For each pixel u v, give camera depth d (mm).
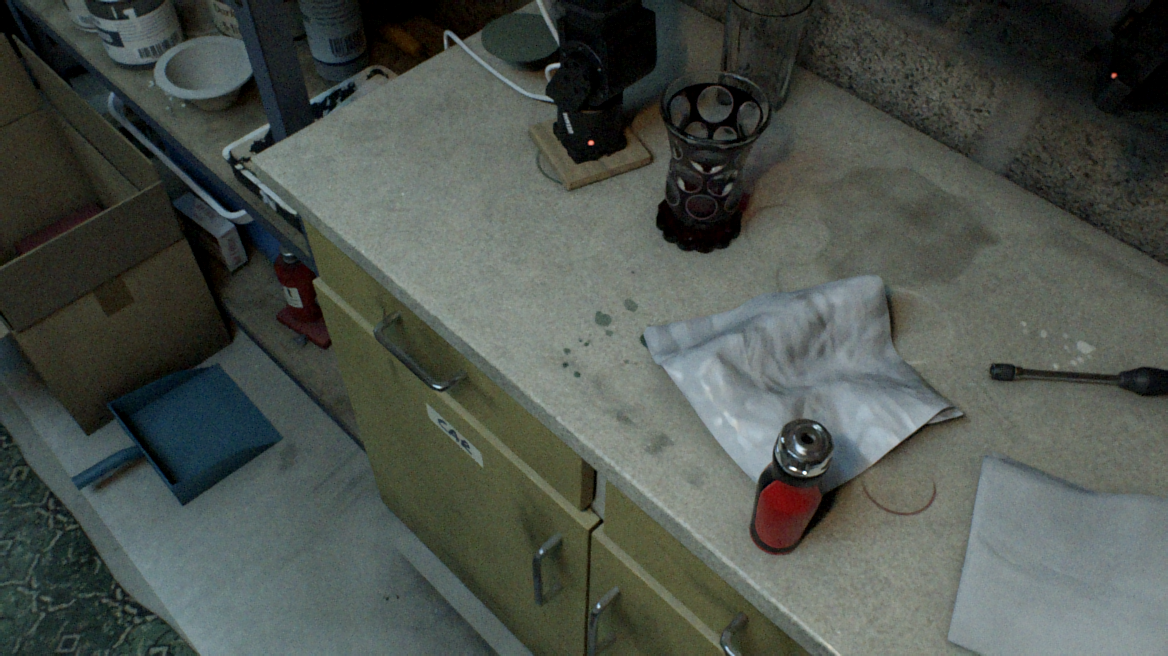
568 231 875
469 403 946
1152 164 821
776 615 668
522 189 908
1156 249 862
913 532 694
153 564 1519
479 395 912
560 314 814
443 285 833
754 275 844
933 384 775
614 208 894
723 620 798
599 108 871
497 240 866
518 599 1235
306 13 1304
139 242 1494
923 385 749
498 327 805
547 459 879
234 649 1437
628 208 894
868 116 981
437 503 1254
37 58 1604
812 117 979
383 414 1195
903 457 732
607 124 885
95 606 1468
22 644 1431
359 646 1443
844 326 765
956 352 795
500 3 1366
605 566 925
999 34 853
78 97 1544
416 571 1518
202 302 1679
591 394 764
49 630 1444
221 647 1439
